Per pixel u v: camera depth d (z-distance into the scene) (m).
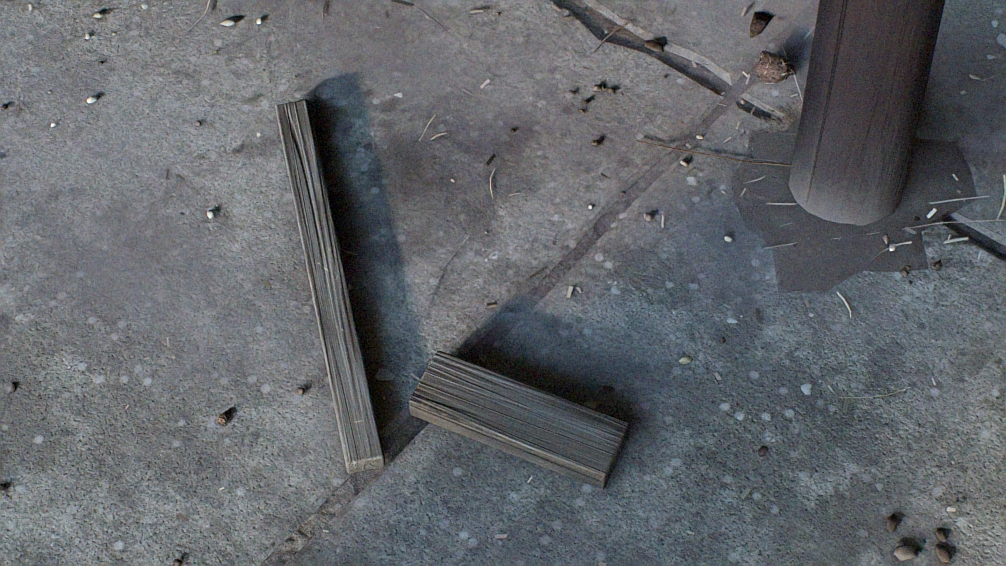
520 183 1.977
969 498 1.728
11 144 2.023
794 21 2.125
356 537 1.712
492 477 1.750
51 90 2.072
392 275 1.902
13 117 2.048
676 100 2.049
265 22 2.135
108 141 2.023
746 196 1.960
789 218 1.939
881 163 1.855
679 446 1.768
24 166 2.002
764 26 2.116
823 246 1.913
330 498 1.743
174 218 1.954
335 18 2.137
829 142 1.845
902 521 1.714
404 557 1.698
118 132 2.031
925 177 1.971
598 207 1.955
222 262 1.916
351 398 1.782
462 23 2.129
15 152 2.015
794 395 1.803
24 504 1.739
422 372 1.826
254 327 1.863
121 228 1.946
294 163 1.971
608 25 2.130
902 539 1.702
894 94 1.775
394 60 2.094
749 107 2.047
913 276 1.891
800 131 1.888
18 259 1.922
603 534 1.710
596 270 1.902
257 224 1.947
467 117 2.038
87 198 1.973
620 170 1.986
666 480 1.745
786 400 1.799
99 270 1.912
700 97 2.051
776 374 1.818
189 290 1.894
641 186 1.978
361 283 1.896
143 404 1.807
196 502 1.738
